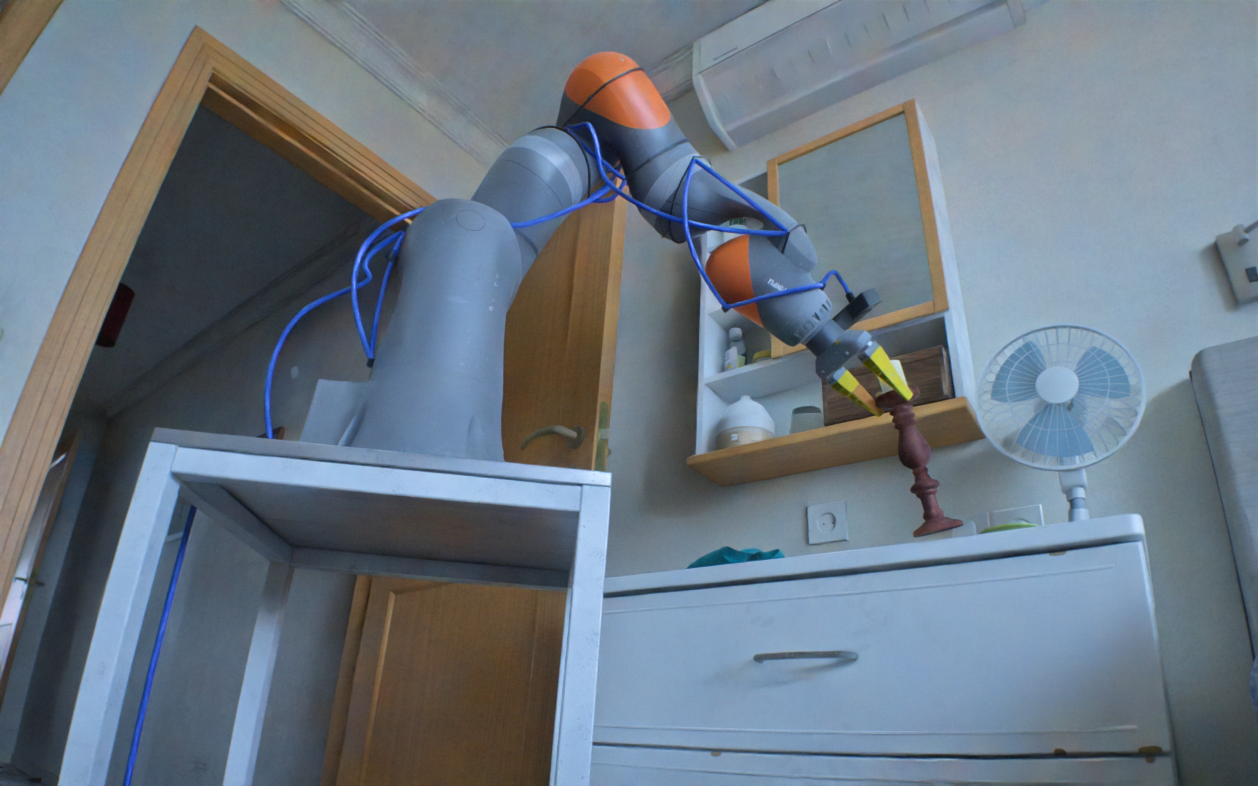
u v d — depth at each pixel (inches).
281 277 134.87
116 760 117.95
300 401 117.66
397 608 70.11
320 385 34.29
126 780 27.51
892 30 65.67
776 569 37.69
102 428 196.99
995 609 31.03
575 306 64.61
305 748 83.83
